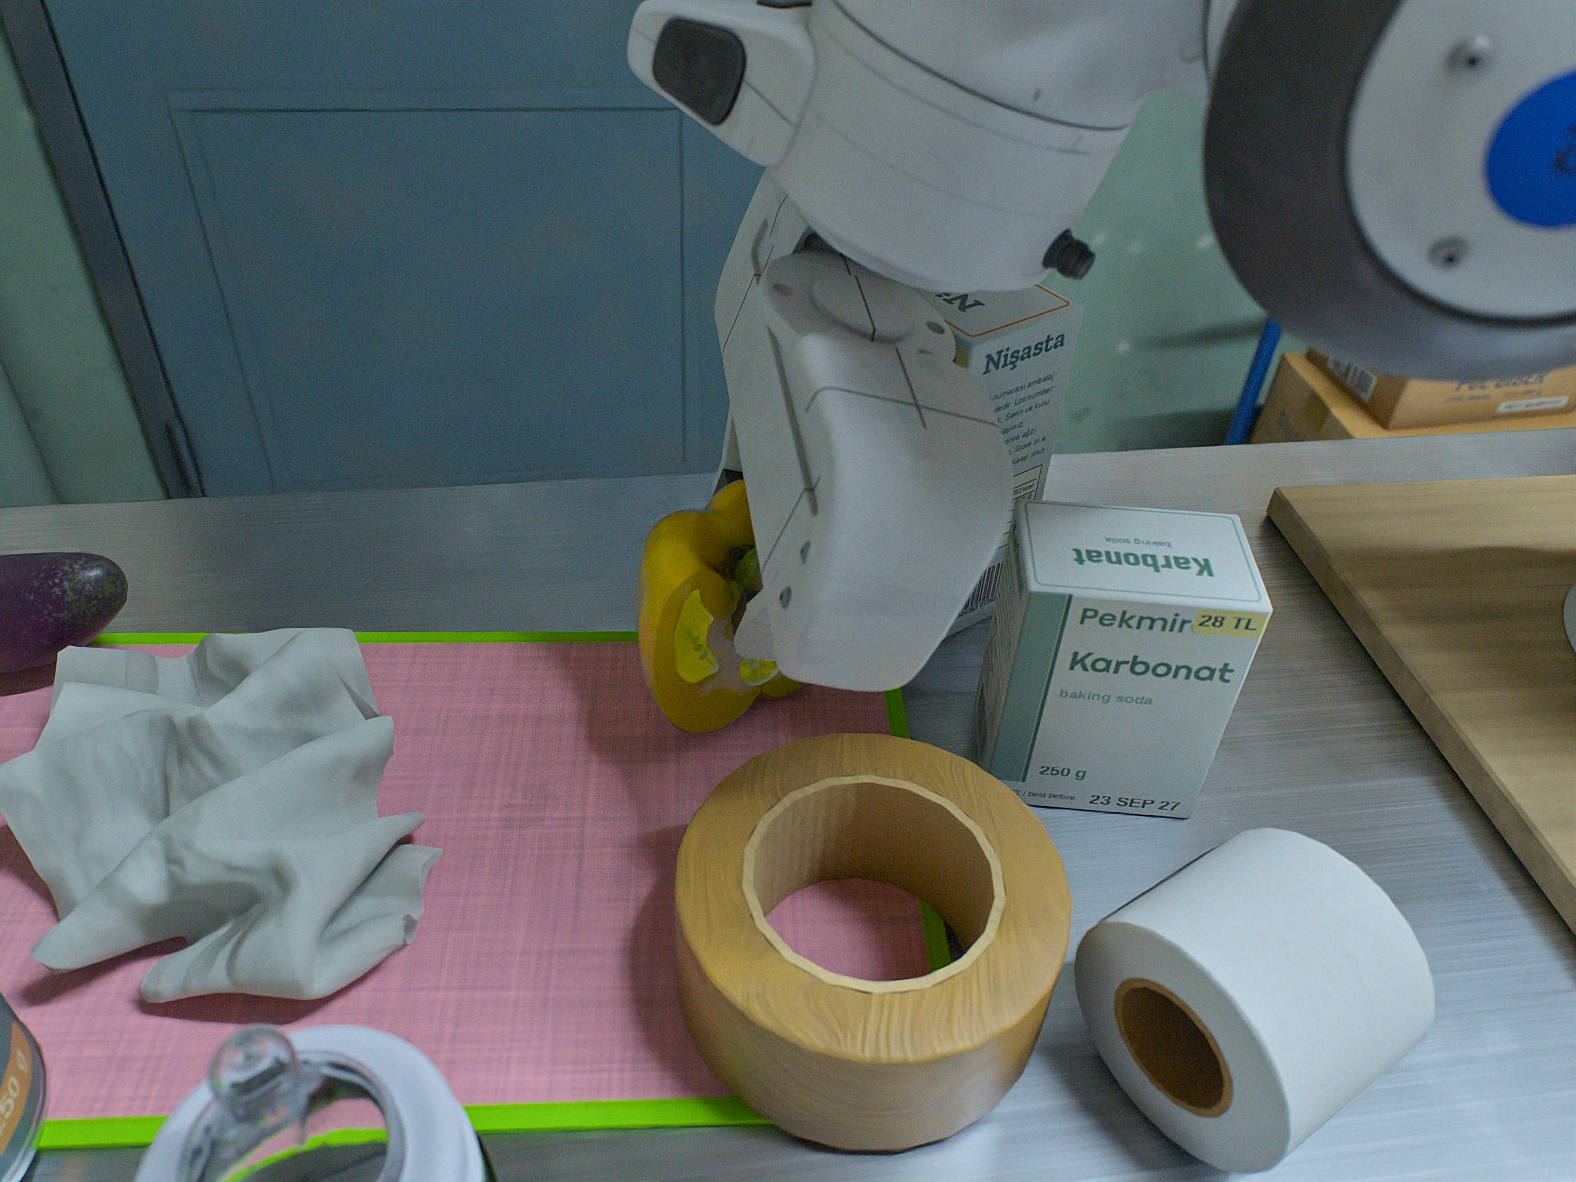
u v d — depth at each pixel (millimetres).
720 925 334
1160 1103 341
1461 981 390
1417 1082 363
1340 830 435
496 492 572
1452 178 189
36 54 1382
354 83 1452
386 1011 363
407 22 1418
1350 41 189
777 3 331
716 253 1656
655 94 1508
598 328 1701
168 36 1392
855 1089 315
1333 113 193
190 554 528
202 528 542
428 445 1781
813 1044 308
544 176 1555
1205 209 1733
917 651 325
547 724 455
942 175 292
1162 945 316
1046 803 436
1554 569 532
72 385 1653
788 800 369
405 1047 269
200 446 1729
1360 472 615
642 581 404
